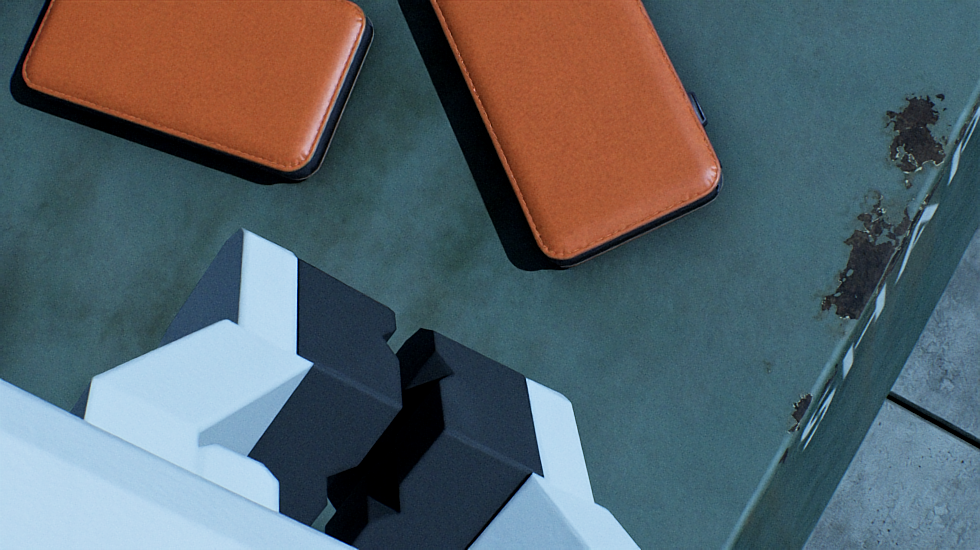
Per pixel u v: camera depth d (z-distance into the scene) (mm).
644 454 590
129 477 84
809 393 583
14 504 77
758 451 582
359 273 630
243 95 638
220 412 108
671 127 599
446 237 625
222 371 113
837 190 598
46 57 662
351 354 128
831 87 607
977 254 1588
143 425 102
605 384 599
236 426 115
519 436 134
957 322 1577
